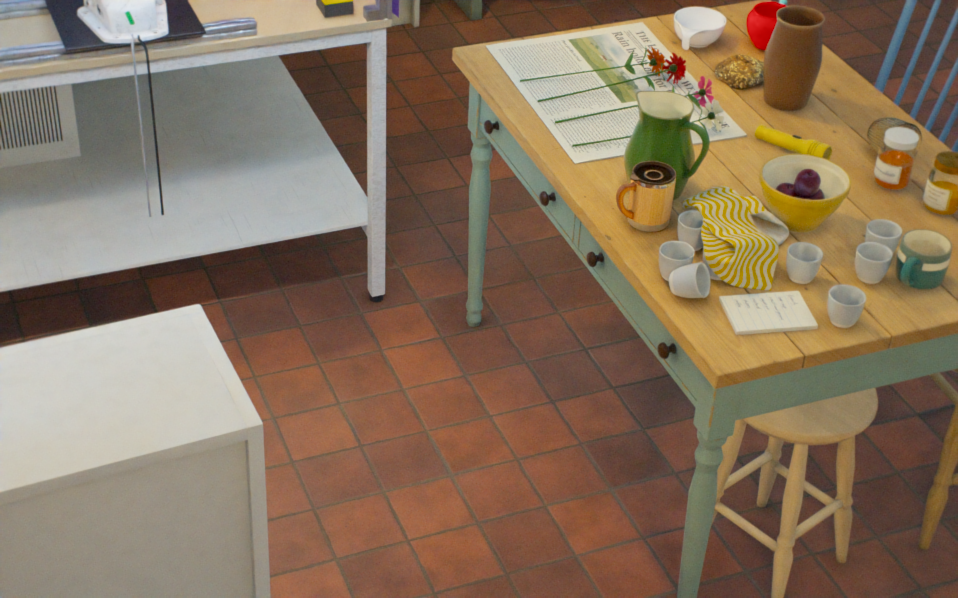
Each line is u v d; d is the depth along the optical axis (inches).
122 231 155.70
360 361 155.44
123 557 104.22
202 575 108.08
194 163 166.15
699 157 122.02
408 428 147.79
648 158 122.90
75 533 101.42
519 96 138.27
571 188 126.70
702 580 133.92
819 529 139.37
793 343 111.76
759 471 144.98
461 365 155.53
